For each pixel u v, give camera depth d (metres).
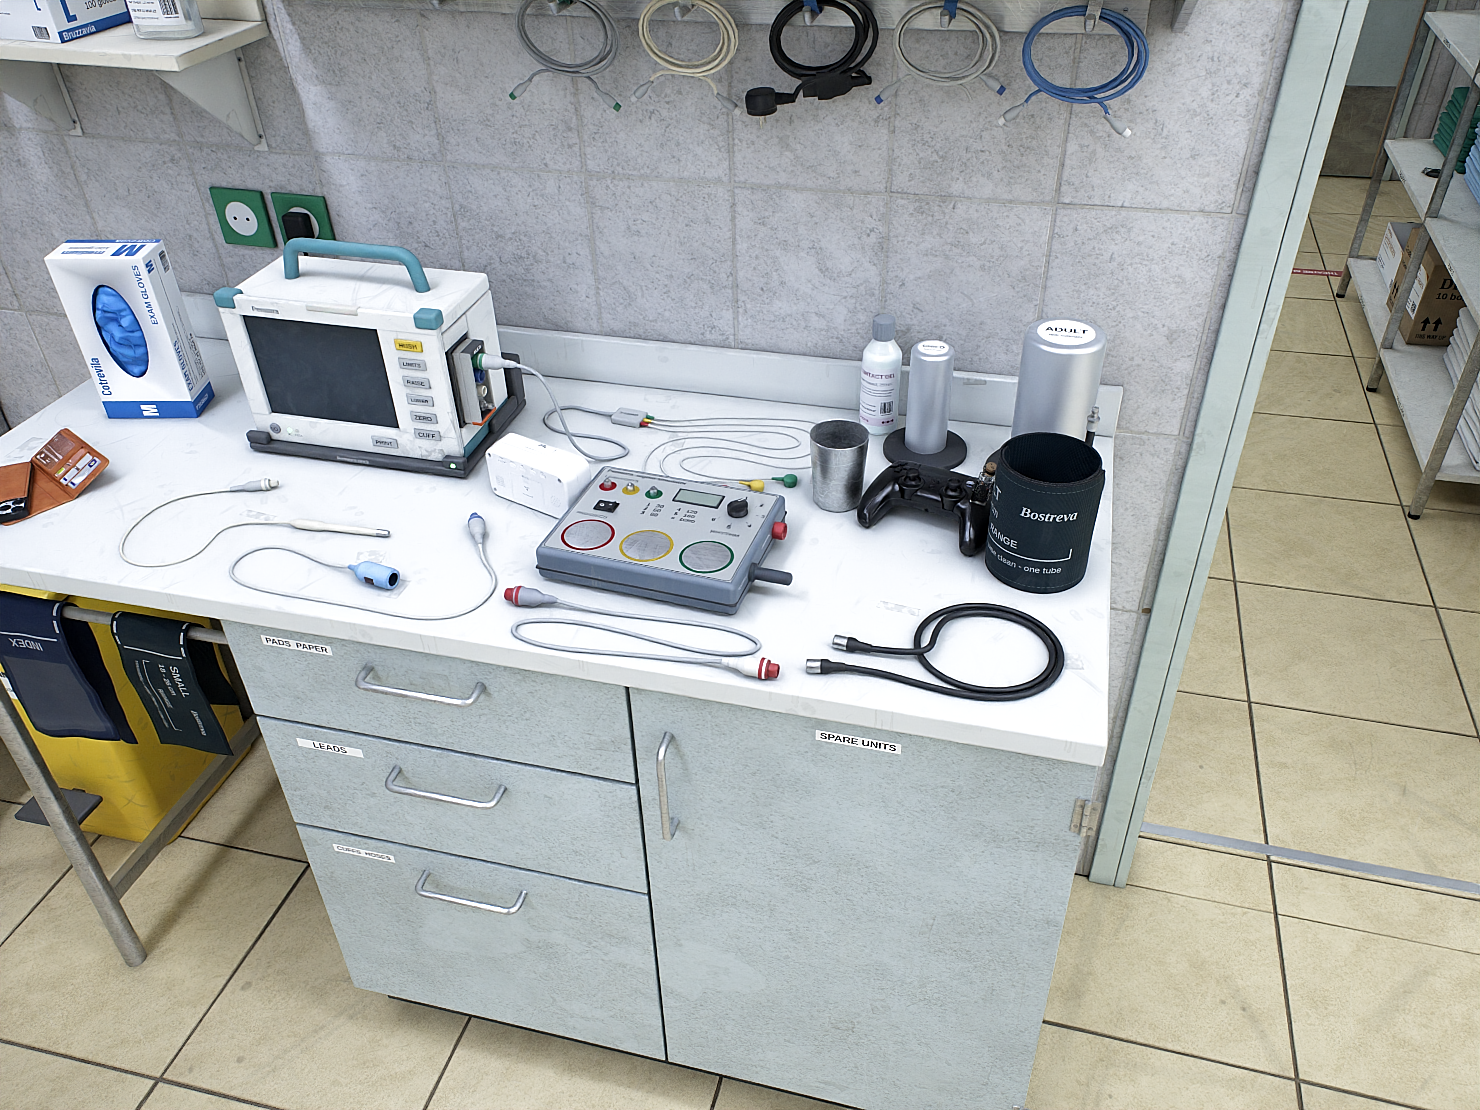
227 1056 1.856
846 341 1.602
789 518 1.430
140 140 1.711
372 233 1.698
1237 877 2.084
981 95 1.375
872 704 1.165
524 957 1.632
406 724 1.398
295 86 1.598
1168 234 1.413
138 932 2.046
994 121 1.388
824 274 1.554
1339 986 1.911
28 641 1.516
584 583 1.318
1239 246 1.400
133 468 1.557
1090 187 1.404
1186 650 1.740
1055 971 1.939
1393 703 2.427
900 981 1.441
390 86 1.560
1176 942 1.980
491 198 1.616
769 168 1.490
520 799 1.427
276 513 1.464
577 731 1.326
